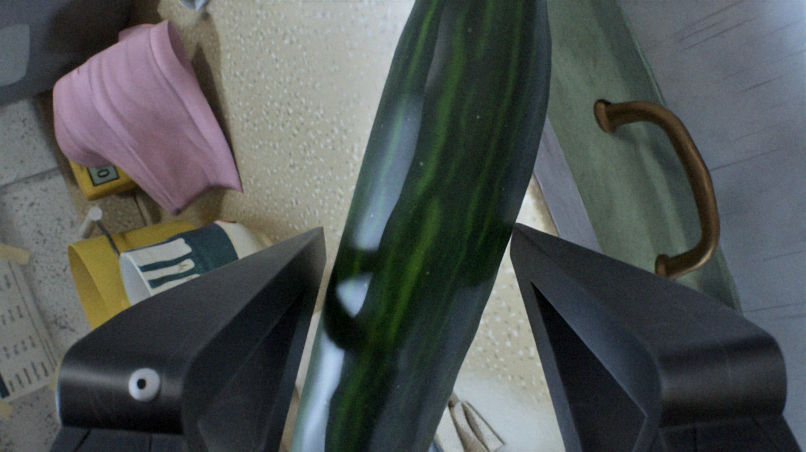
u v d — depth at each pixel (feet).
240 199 1.427
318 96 1.044
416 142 0.375
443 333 0.417
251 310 0.314
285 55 1.077
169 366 0.239
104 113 1.260
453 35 0.367
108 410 0.233
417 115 0.374
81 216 1.981
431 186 0.377
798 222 0.922
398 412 0.428
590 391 0.359
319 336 0.442
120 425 0.234
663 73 1.021
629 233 1.013
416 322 0.400
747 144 0.949
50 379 1.840
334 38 0.957
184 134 1.356
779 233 0.954
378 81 0.915
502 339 0.910
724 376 0.229
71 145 1.372
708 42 0.939
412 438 0.445
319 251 0.462
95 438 0.232
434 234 0.384
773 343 0.236
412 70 0.381
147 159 1.358
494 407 0.979
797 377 1.001
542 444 0.921
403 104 0.382
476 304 0.429
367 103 0.952
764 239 0.979
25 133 1.956
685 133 0.934
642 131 1.121
